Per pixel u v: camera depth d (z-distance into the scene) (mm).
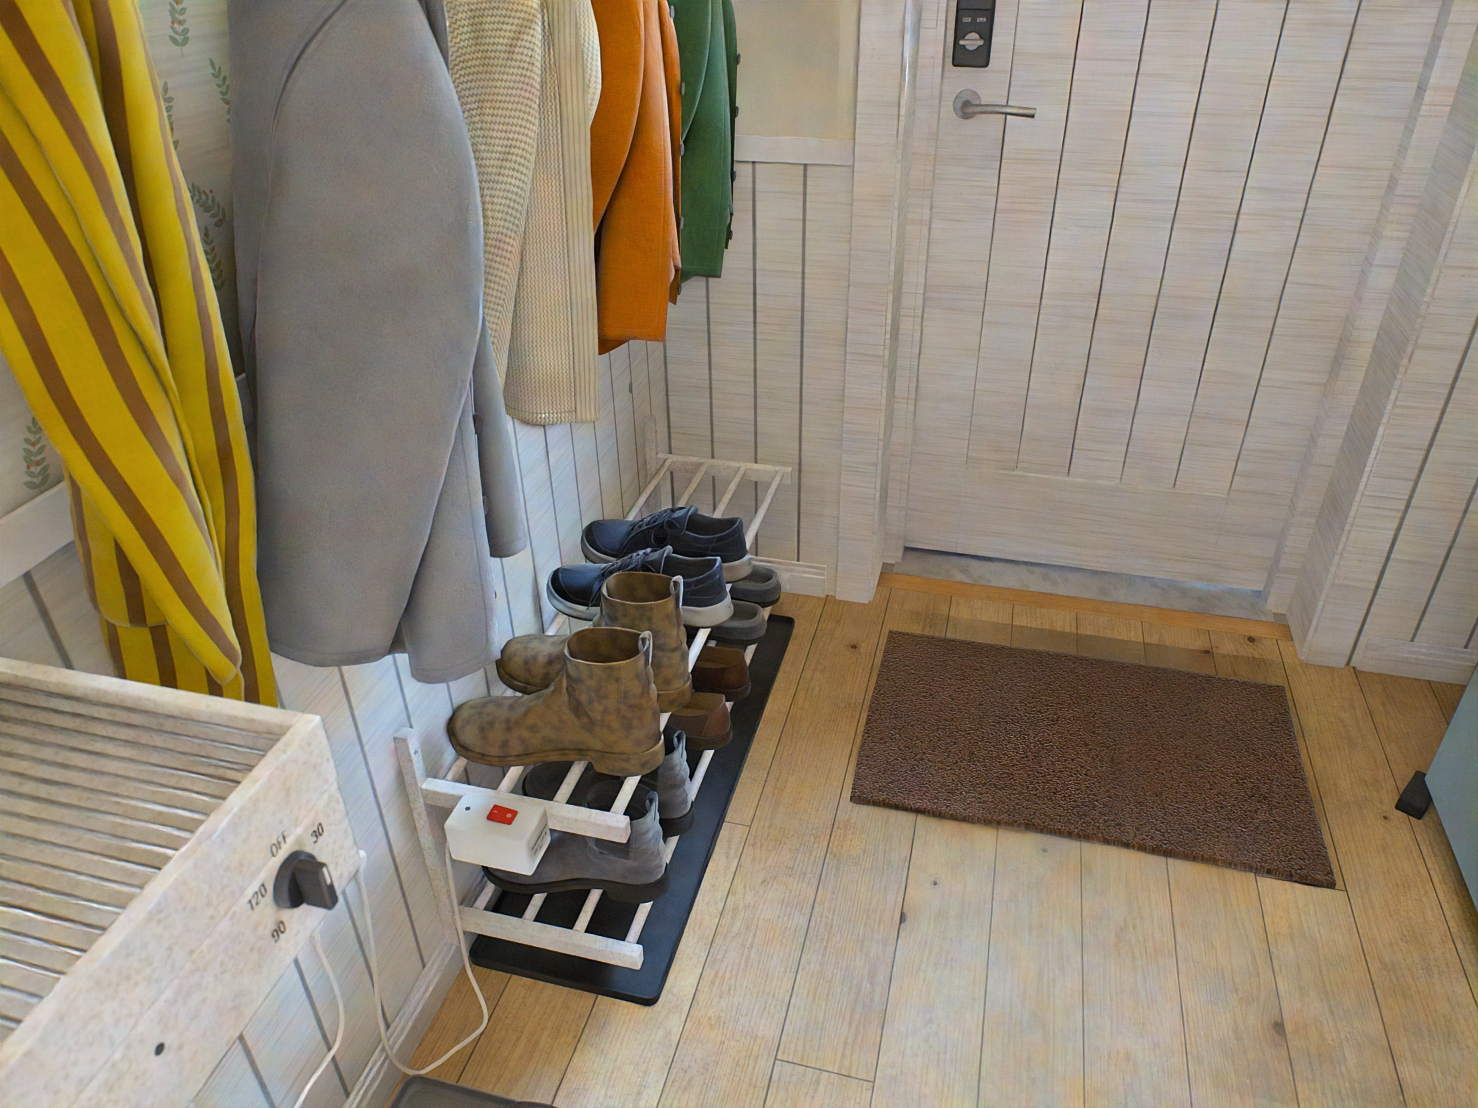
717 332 2068
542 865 1466
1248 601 2274
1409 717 1965
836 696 2039
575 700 1293
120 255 598
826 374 2056
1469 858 1522
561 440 1681
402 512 941
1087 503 2294
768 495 1949
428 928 1444
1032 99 1909
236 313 936
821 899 1629
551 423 1281
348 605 951
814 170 1856
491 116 1051
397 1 774
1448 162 1678
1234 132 1854
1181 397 2126
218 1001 557
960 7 1829
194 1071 545
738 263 1982
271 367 846
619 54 1285
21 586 758
